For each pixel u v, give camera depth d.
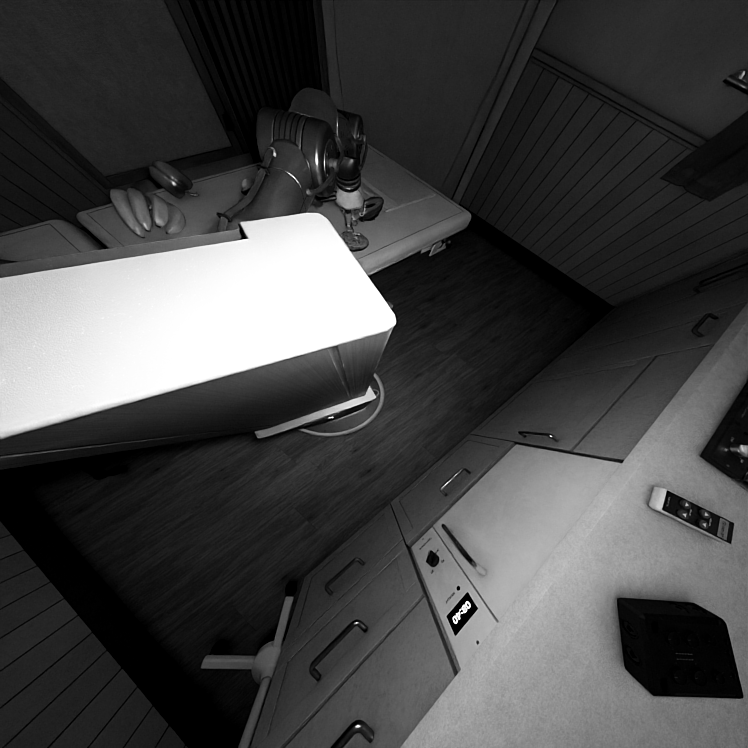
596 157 1.125
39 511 0.942
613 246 1.342
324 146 0.274
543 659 0.331
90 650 0.746
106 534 0.953
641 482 0.436
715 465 0.460
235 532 1.009
